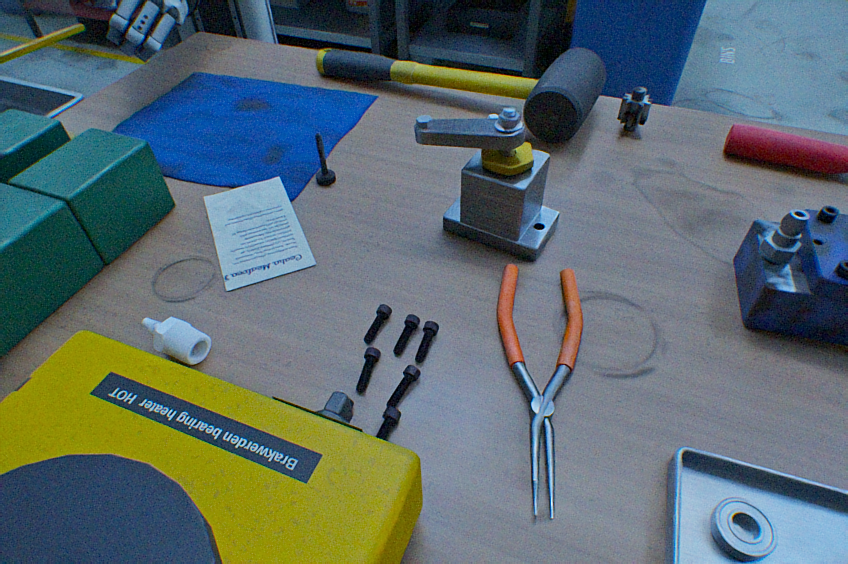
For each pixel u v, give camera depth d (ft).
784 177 1.559
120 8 1.731
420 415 1.052
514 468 0.974
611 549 0.876
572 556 0.870
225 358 1.156
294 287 1.297
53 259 1.214
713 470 0.946
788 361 1.120
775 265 1.139
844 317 1.093
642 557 0.867
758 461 0.973
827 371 1.101
